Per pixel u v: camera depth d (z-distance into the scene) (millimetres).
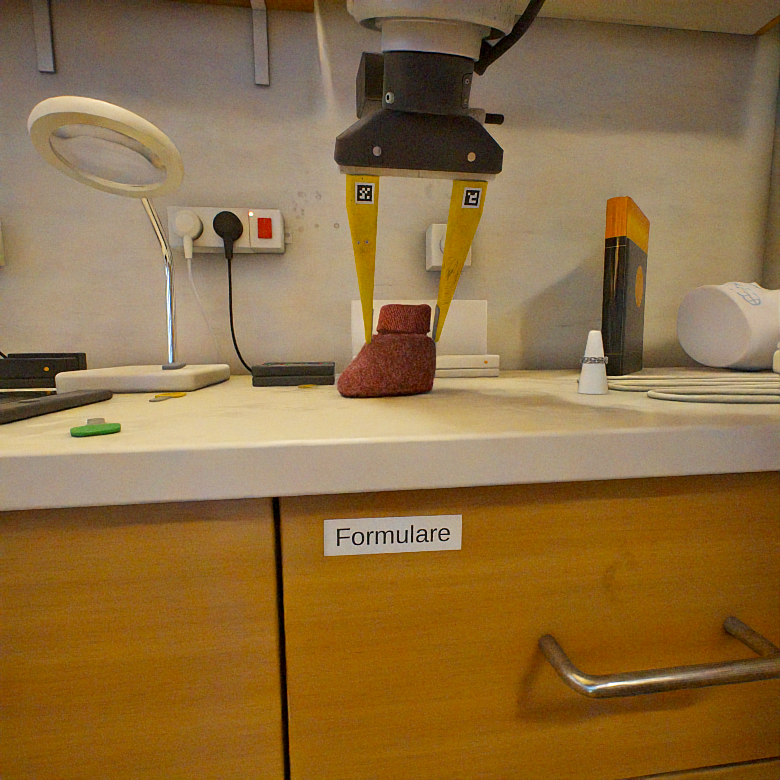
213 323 666
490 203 700
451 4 220
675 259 750
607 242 562
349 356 697
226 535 216
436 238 651
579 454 219
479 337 620
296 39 639
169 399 366
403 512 226
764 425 231
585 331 743
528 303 725
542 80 689
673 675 214
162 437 211
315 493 205
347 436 209
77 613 211
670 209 739
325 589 225
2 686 210
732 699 265
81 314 642
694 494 246
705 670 217
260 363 681
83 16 602
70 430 220
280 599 235
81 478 190
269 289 671
